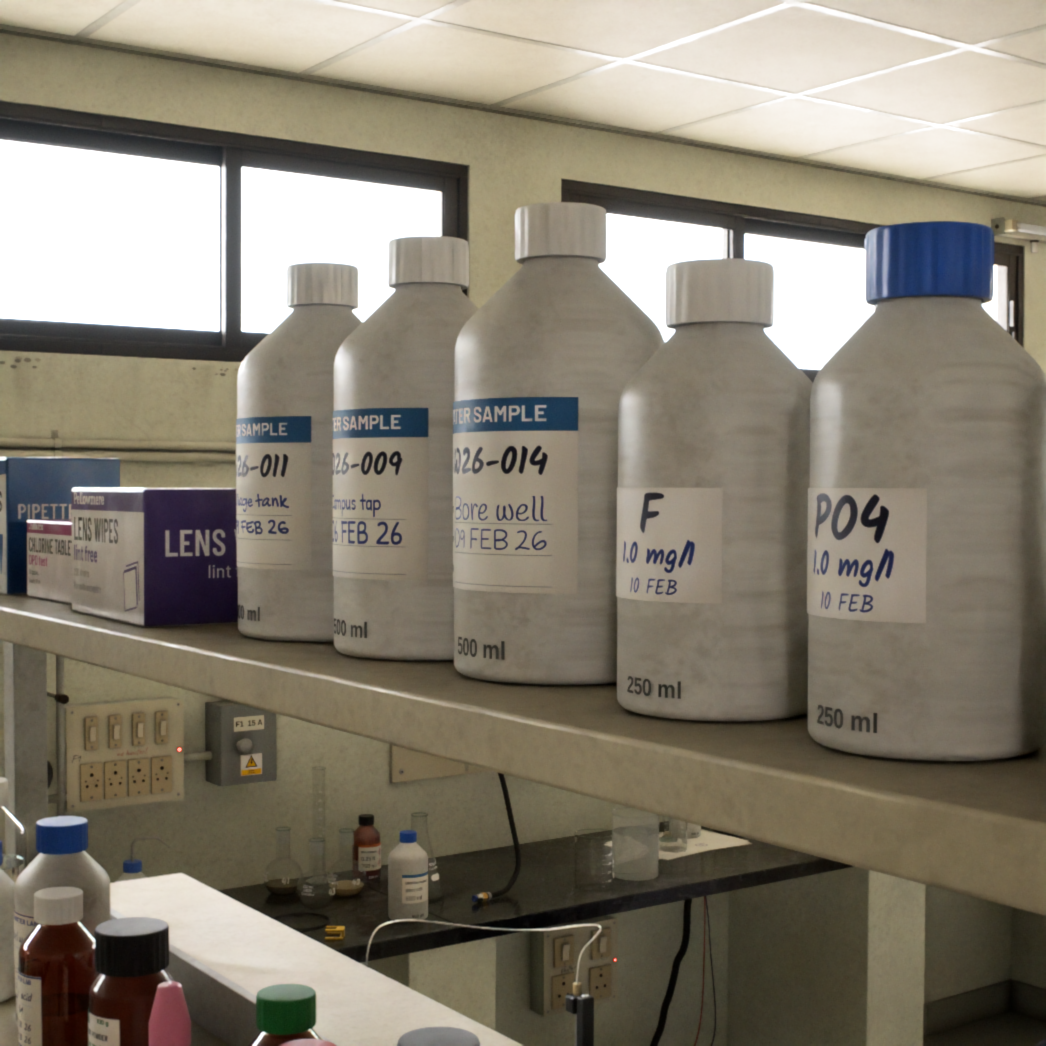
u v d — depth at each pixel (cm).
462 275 66.6
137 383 328.3
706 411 47.2
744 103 368.2
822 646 42.5
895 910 391.4
